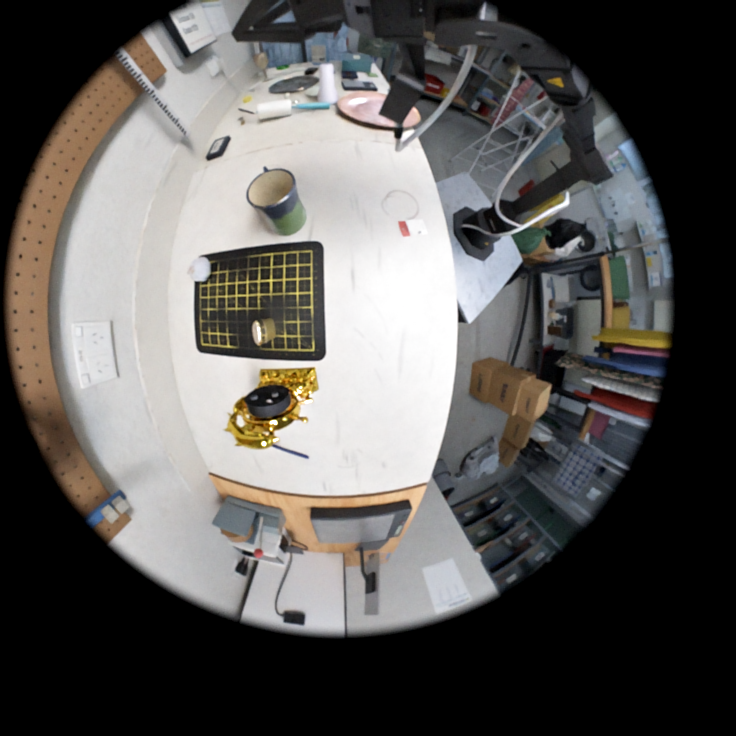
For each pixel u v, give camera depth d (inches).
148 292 8.58
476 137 50.40
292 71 12.42
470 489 42.63
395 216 11.13
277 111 10.39
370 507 9.69
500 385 32.02
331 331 10.80
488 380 36.82
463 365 45.74
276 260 10.83
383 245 11.04
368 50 15.29
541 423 30.01
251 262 10.82
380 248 11.03
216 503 8.55
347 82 11.15
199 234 11.03
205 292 10.72
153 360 8.48
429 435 10.49
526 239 32.08
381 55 16.17
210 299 10.71
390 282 10.94
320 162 11.31
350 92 11.93
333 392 10.64
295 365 10.70
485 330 46.22
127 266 6.69
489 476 42.89
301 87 11.88
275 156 11.34
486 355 45.88
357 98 11.26
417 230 11.08
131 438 4.29
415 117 10.94
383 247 11.03
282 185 8.52
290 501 10.04
